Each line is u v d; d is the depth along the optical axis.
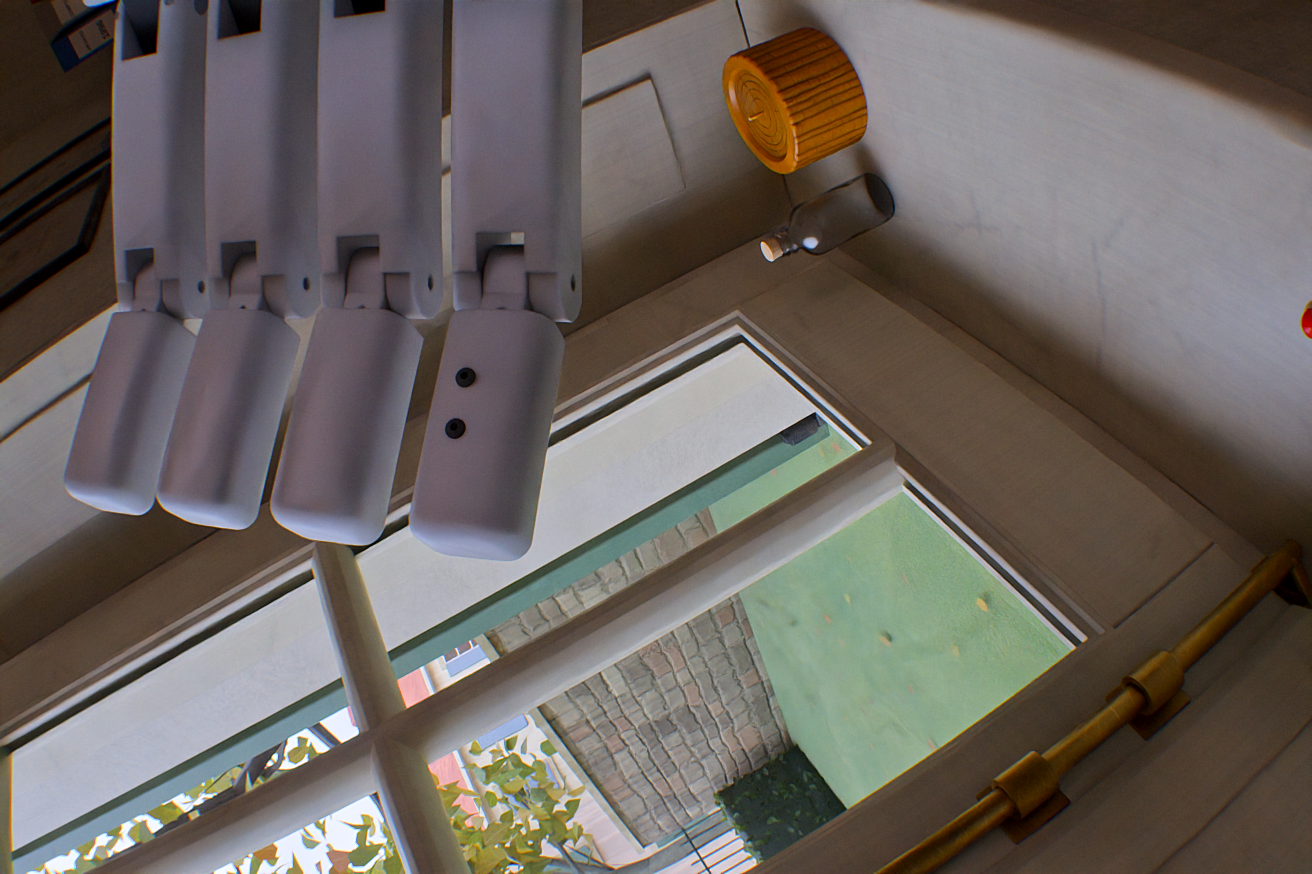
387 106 0.113
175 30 0.117
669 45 0.695
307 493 0.111
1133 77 0.380
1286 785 0.336
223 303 0.128
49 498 0.647
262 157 0.119
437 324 0.738
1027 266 0.549
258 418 0.121
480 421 0.110
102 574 0.708
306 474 0.112
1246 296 0.383
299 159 0.123
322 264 0.121
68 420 0.626
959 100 0.520
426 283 0.124
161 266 0.126
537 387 0.113
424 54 0.115
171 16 0.116
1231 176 0.355
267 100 0.116
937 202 0.606
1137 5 0.503
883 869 0.360
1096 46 0.396
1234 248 0.376
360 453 0.113
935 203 0.609
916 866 0.356
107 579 0.712
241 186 0.120
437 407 0.112
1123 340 0.495
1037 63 0.438
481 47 0.109
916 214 0.639
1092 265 0.488
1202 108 0.350
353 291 0.123
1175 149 0.380
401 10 0.110
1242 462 0.440
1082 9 0.514
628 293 0.801
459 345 0.114
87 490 0.118
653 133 0.726
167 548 0.726
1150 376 0.486
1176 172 0.388
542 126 0.111
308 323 0.683
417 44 0.113
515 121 0.111
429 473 0.109
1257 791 0.341
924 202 0.621
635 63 0.692
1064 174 0.469
